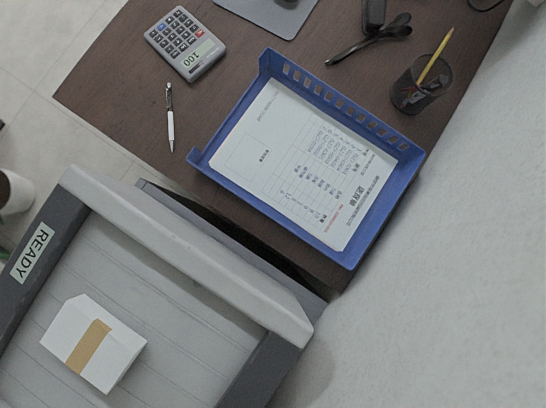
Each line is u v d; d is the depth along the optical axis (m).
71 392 0.415
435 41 0.647
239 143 0.609
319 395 0.435
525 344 0.205
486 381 0.216
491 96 0.512
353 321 0.490
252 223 0.606
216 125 0.616
